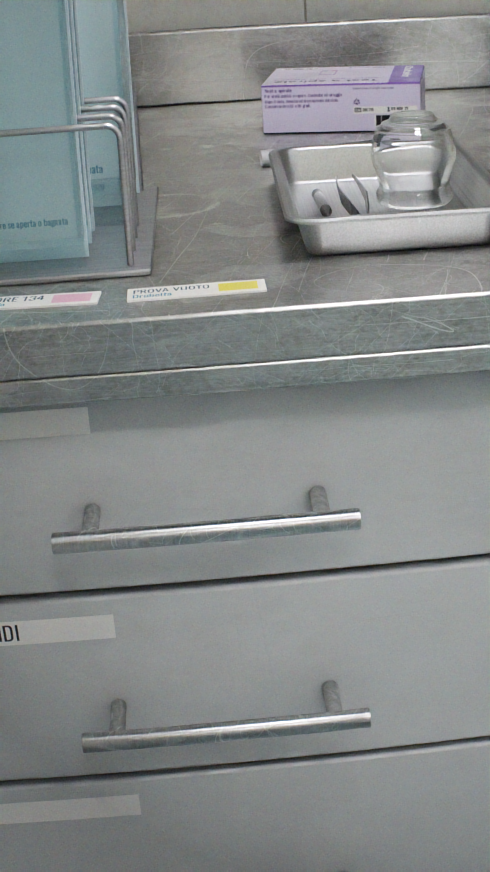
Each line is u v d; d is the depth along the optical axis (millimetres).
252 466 813
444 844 915
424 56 1363
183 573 826
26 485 795
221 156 1114
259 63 1340
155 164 1094
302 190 993
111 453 798
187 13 1331
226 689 854
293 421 809
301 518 782
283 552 832
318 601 846
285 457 815
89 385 747
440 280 789
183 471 808
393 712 877
